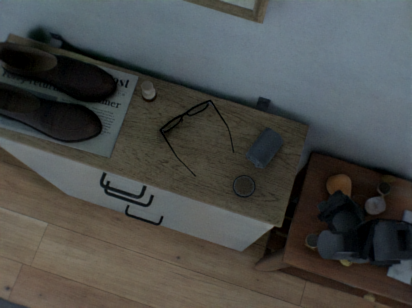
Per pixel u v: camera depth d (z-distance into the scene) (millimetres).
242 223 1264
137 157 1128
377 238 885
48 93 1161
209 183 1117
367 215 1290
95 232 2065
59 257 2032
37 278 2005
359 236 908
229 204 1104
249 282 2028
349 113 1084
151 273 2025
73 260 2030
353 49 840
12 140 1135
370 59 853
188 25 941
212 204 1105
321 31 820
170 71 1176
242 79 1092
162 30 993
